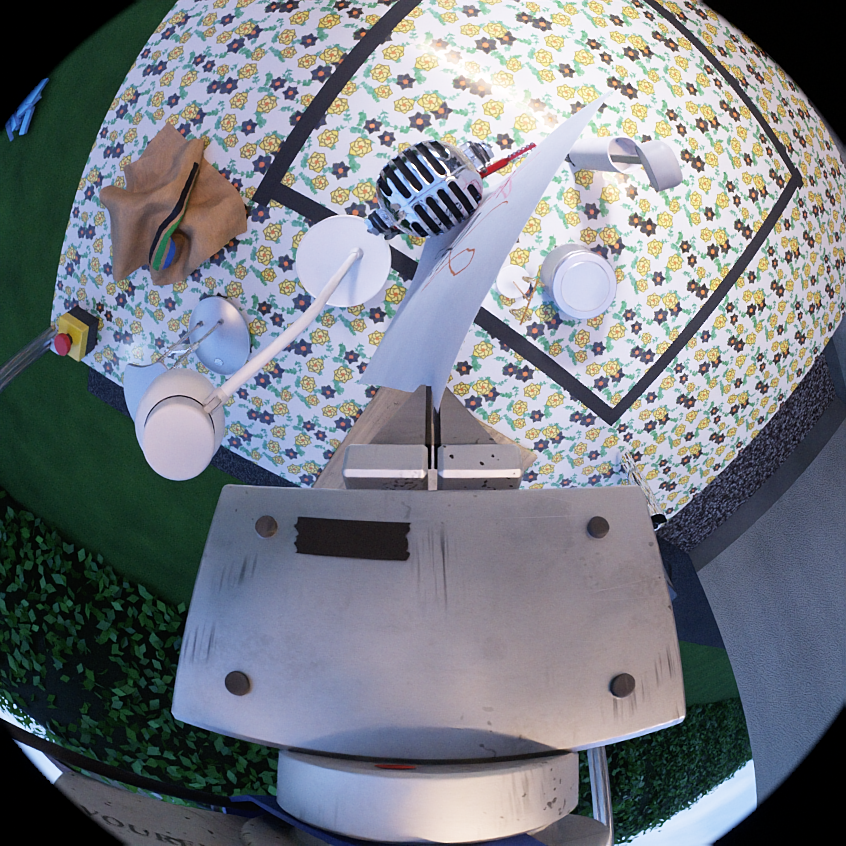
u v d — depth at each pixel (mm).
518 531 101
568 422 665
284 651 81
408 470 116
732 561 1840
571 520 102
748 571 1699
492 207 215
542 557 96
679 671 70
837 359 1187
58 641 1753
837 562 1124
